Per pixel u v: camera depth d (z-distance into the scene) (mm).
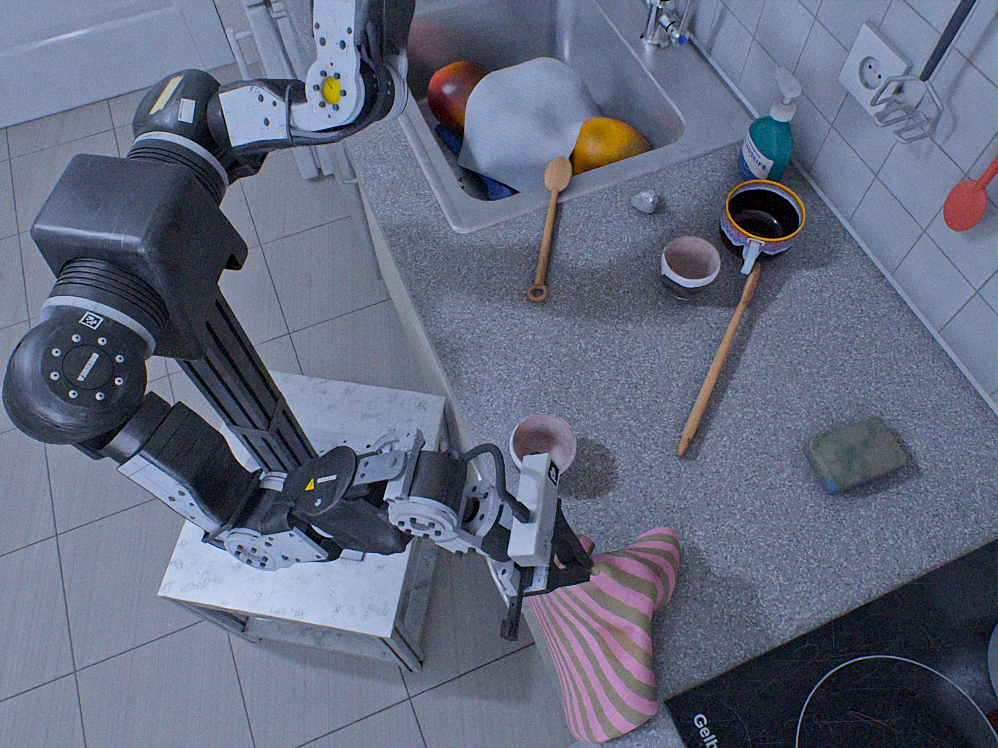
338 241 2203
